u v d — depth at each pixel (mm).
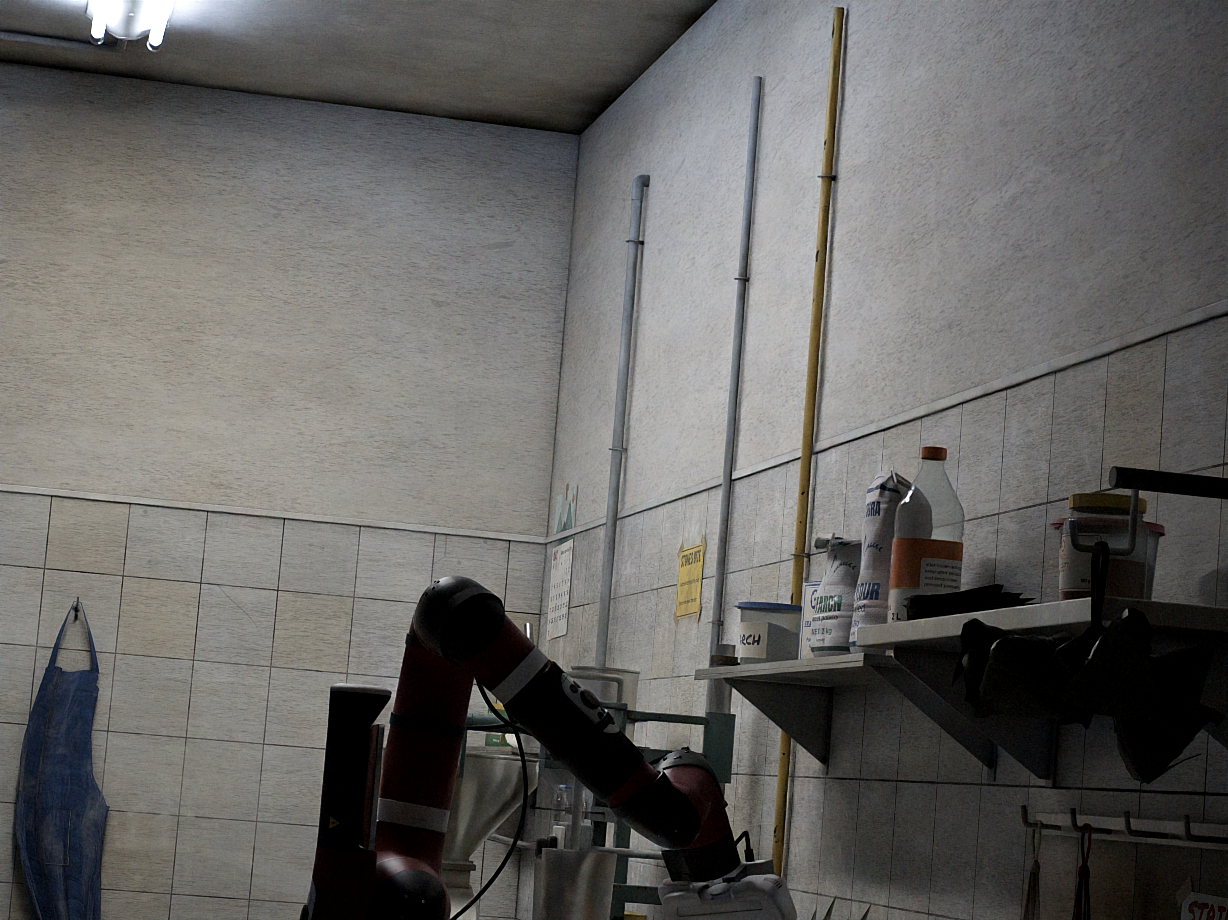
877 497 4425
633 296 6998
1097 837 3833
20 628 7528
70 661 7547
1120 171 4026
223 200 7740
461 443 7817
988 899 4244
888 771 4761
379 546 7745
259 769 7625
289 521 7700
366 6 6809
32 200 7634
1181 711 2874
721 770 5518
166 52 7408
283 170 7782
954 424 4612
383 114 7854
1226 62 3707
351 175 7820
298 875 7621
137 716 7571
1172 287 3805
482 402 7840
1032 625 3411
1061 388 4164
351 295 7790
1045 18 4388
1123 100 4042
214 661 7625
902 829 4661
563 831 5782
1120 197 4016
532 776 5997
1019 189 4425
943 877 4446
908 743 4675
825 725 5109
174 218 7708
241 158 7761
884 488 4413
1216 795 3513
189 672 7609
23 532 7551
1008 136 4499
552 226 7925
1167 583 3722
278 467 7707
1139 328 3901
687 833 3991
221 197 7740
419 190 7856
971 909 4310
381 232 7823
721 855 4117
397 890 3872
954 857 4406
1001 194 4503
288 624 7675
